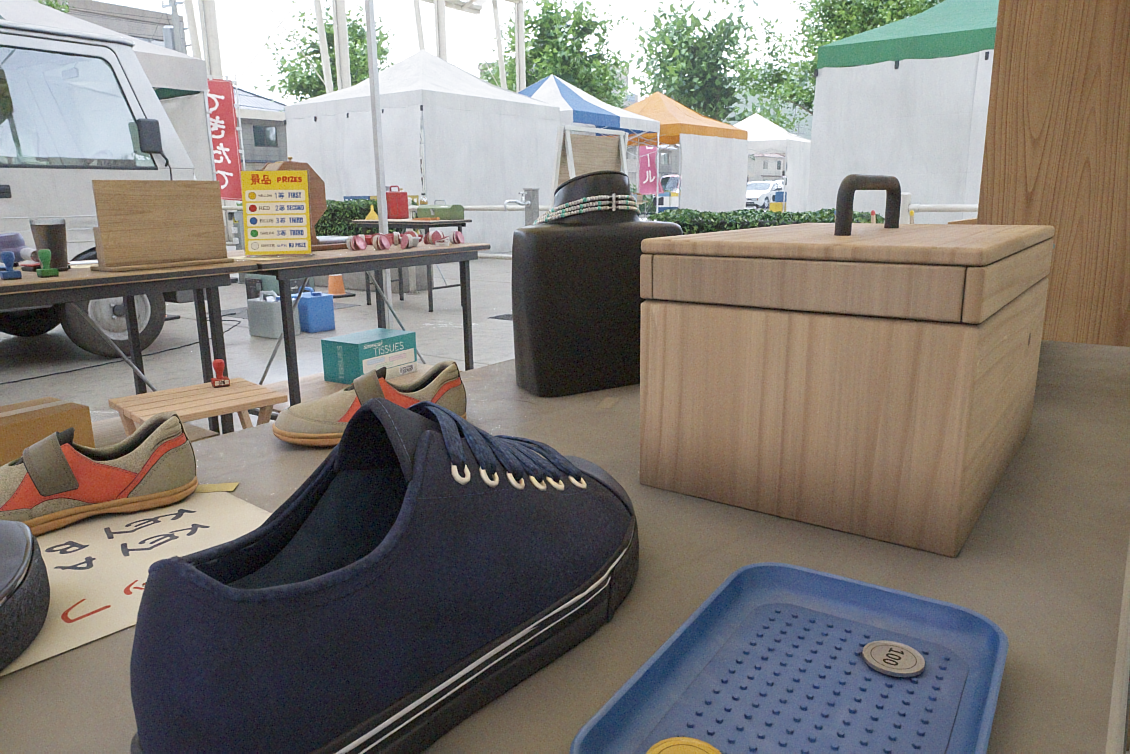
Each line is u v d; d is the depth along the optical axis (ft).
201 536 1.444
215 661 0.685
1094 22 3.688
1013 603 1.182
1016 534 1.418
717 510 1.541
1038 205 3.955
